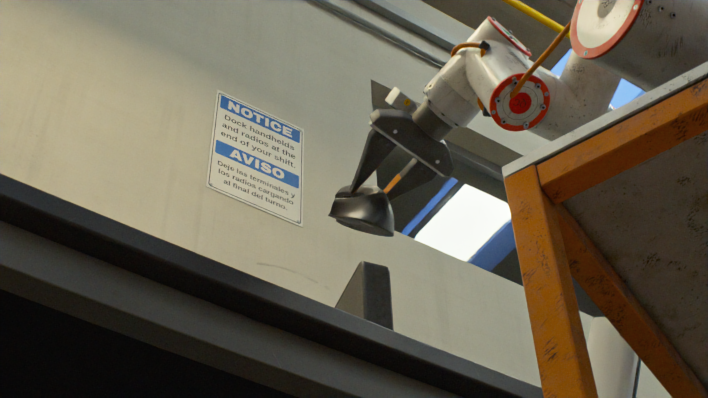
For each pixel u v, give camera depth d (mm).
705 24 994
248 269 2281
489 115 1381
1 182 1027
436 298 2582
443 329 2517
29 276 1014
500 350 2586
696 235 1001
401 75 3212
